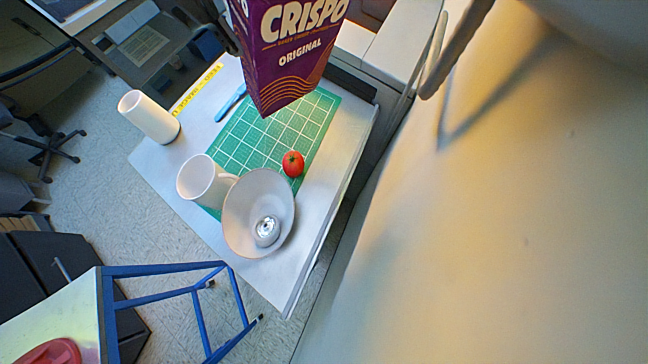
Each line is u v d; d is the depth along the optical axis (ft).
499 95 0.283
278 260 1.070
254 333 3.346
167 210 4.037
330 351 0.721
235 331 3.327
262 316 3.361
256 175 1.079
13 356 0.920
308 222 1.165
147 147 1.270
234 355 3.182
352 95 1.592
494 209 0.211
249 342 3.284
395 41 1.411
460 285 0.218
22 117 4.160
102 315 1.076
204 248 3.820
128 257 3.579
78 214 3.773
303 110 1.481
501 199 0.205
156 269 1.701
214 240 1.079
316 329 1.481
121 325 2.639
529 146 0.187
